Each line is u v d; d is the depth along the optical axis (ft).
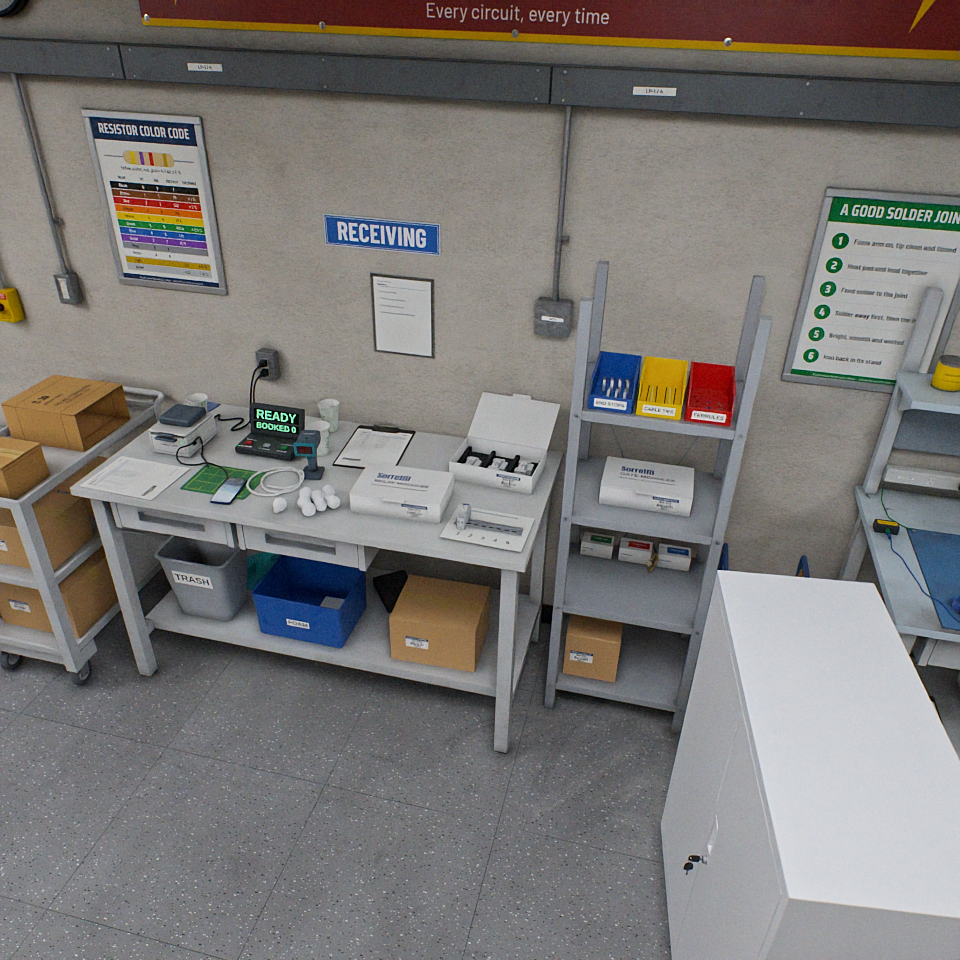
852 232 7.907
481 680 9.445
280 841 8.360
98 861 8.104
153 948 7.385
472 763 9.290
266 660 10.620
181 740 9.445
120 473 8.947
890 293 8.111
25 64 8.693
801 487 9.447
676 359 9.009
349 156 8.712
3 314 10.678
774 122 7.601
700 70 7.499
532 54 7.789
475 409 9.944
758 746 5.215
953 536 8.361
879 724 5.407
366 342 9.825
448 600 9.669
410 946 7.475
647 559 9.817
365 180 8.805
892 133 7.423
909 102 6.986
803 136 7.604
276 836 8.408
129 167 9.364
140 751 9.290
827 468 9.249
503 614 8.298
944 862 4.541
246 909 7.728
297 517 8.317
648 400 8.073
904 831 4.705
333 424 9.902
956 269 7.858
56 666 10.407
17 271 10.513
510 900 7.889
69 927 7.526
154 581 11.961
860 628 6.243
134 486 8.724
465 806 8.792
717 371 8.238
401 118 8.381
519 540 8.035
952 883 4.432
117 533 9.186
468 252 8.945
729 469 7.789
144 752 9.280
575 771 9.238
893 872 4.479
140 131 9.107
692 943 6.629
